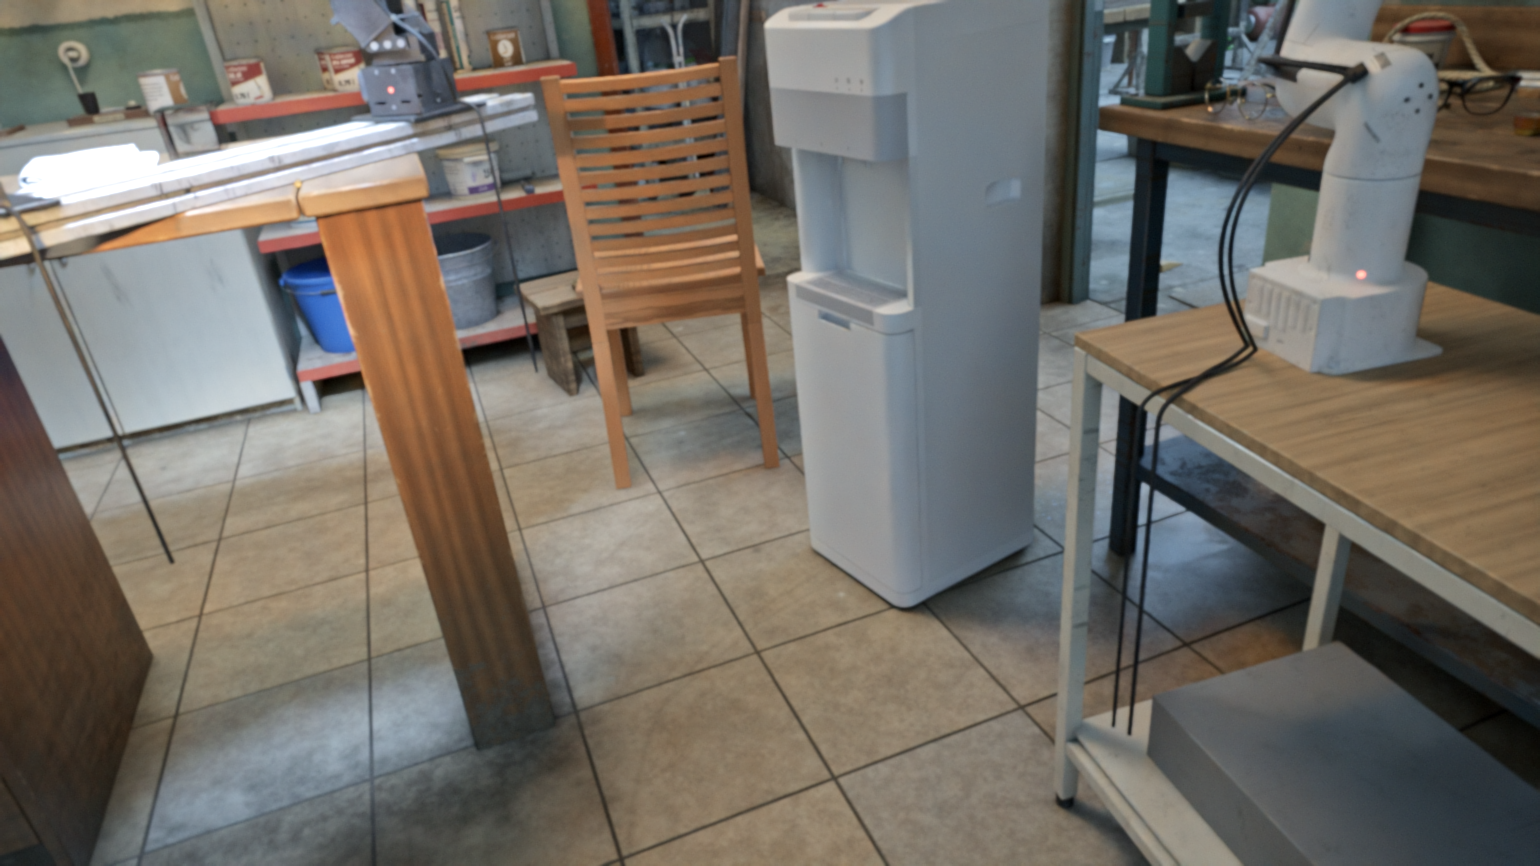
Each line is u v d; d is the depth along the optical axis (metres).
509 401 2.904
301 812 1.514
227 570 2.185
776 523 2.145
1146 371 0.975
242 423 2.946
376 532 2.276
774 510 2.196
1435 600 1.377
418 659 1.831
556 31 3.186
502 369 3.148
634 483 2.372
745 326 2.653
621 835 1.416
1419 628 1.328
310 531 2.309
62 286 2.628
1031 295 1.721
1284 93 0.967
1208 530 1.967
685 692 1.679
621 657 1.780
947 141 1.497
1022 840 1.343
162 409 2.837
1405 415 0.845
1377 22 1.734
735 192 2.143
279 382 2.926
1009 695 1.602
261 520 2.381
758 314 2.283
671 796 1.473
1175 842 1.143
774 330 3.235
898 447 1.667
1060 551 1.950
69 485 1.734
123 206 1.083
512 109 1.510
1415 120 0.858
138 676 1.819
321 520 2.353
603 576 2.022
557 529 2.210
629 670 1.745
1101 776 1.263
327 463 2.637
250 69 2.662
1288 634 1.668
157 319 2.742
